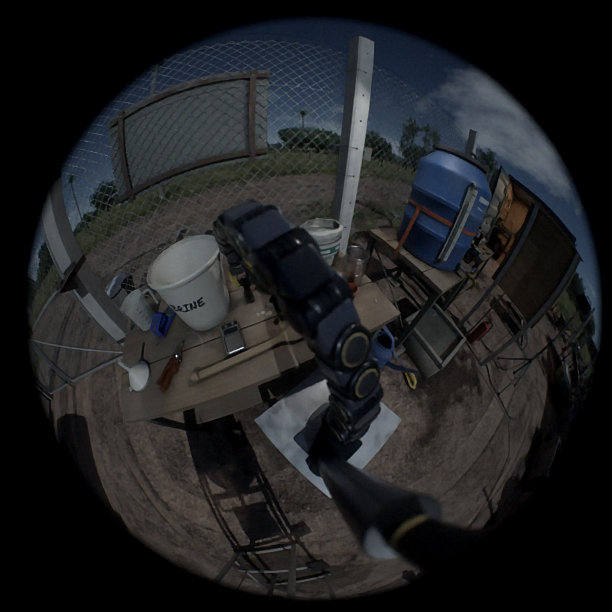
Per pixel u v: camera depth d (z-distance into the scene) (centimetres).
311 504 61.8
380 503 5.4
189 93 22.6
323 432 36.5
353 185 98.5
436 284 82.4
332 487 12.2
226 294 58.5
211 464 70.7
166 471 55.8
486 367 120.0
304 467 42.6
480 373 116.6
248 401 84.5
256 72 27.6
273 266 15.2
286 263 15.4
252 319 61.5
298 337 56.3
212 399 43.1
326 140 2100.8
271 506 58.5
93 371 71.8
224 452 78.3
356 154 81.1
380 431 50.9
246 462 76.7
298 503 61.8
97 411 55.3
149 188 50.7
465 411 95.7
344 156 83.8
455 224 67.4
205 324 54.1
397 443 87.7
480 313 168.9
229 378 47.2
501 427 75.4
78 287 36.1
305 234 16.6
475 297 188.5
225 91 32.1
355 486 9.3
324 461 23.3
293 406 56.4
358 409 21.6
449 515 35.9
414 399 107.6
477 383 110.5
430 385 113.9
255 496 61.9
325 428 35.8
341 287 17.0
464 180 49.9
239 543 31.3
